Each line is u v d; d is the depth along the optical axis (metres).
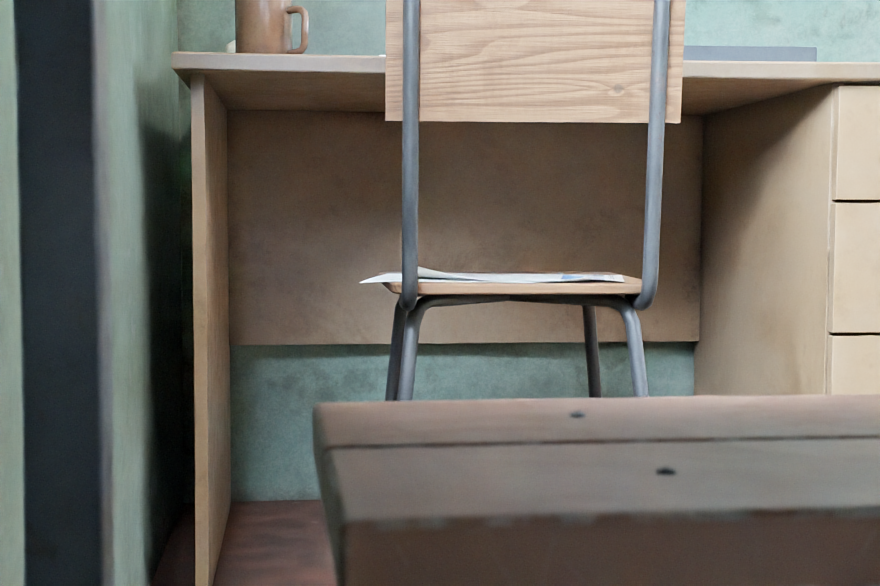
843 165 1.785
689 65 1.725
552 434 0.571
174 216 2.184
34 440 0.563
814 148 1.853
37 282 0.559
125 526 1.550
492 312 2.328
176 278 2.213
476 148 2.303
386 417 0.617
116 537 1.474
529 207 2.322
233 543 2.051
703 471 0.490
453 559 0.413
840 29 2.421
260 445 2.348
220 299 2.022
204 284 1.711
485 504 0.431
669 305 2.366
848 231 1.793
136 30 1.685
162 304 1.979
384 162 2.286
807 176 1.878
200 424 1.723
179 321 2.265
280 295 2.280
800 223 1.904
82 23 0.553
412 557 0.411
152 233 1.848
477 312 2.325
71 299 0.561
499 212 2.316
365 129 2.277
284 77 1.728
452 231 2.309
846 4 2.419
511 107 1.513
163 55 2.027
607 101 1.521
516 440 0.556
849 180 1.787
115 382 1.465
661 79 1.508
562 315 2.344
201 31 2.284
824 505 0.434
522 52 1.504
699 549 0.424
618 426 0.593
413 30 1.476
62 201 0.558
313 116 2.265
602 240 2.343
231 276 2.268
